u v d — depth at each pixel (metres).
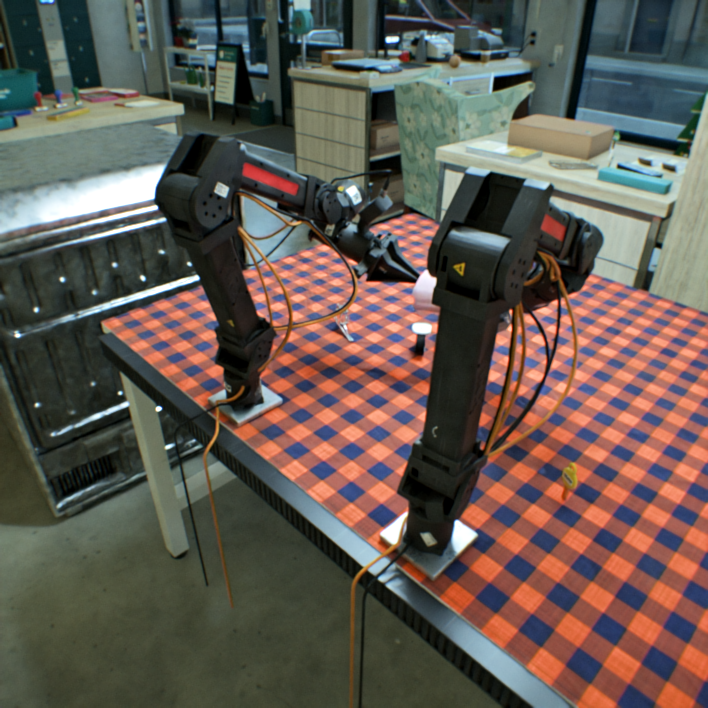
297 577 1.567
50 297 1.404
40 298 1.388
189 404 0.984
